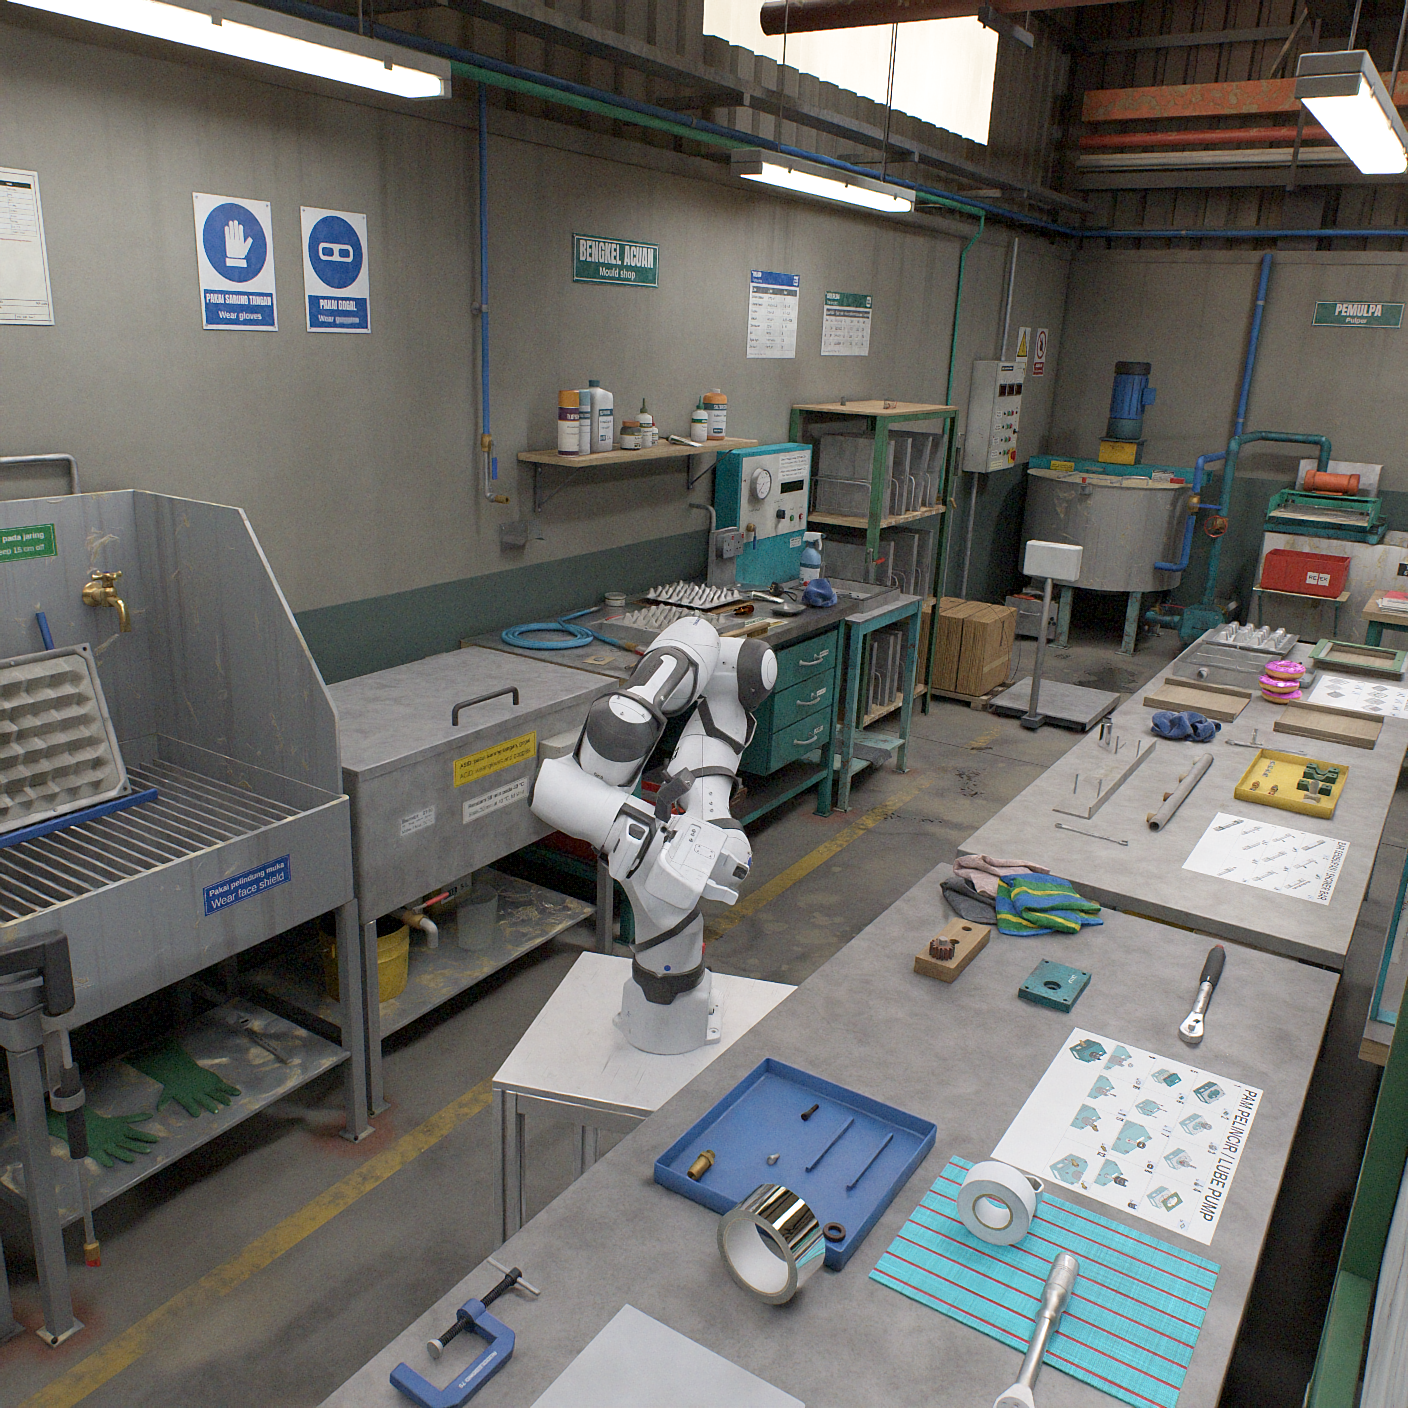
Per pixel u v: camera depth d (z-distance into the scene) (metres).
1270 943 2.125
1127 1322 1.264
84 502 2.653
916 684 6.069
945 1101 1.617
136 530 2.768
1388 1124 1.056
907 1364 1.203
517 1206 1.957
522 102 3.911
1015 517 8.077
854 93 5.687
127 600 2.782
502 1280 1.284
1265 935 2.127
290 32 2.384
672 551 4.698
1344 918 2.193
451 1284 2.399
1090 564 7.327
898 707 6.212
